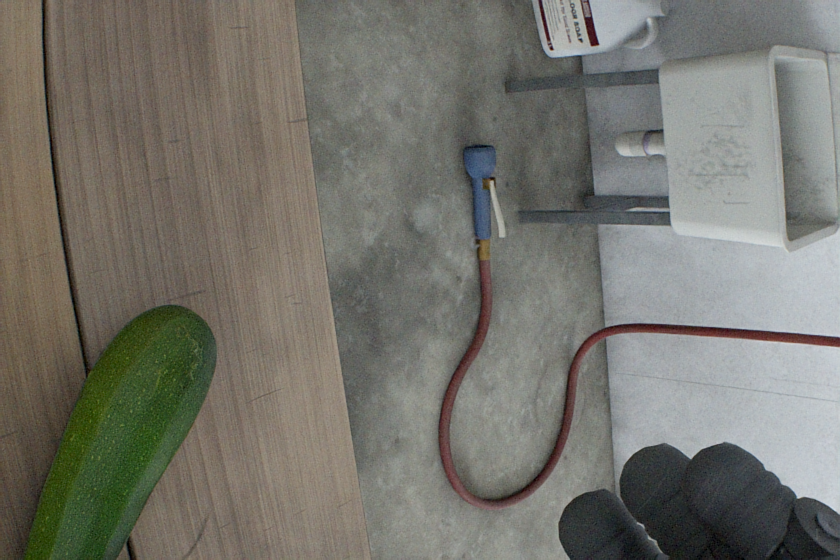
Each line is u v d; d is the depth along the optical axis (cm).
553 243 209.3
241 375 47.1
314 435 51.5
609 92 205.9
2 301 36.2
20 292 36.8
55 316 38.4
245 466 48.2
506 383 204.2
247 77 43.8
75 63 36.3
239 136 44.2
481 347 193.0
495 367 200.5
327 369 51.4
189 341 38.5
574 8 184.5
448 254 183.9
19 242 36.3
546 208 205.4
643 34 194.9
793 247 164.2
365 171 163.8
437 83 173.3
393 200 170.3
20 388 37.7
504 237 196.0
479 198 183.3
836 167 178.1
